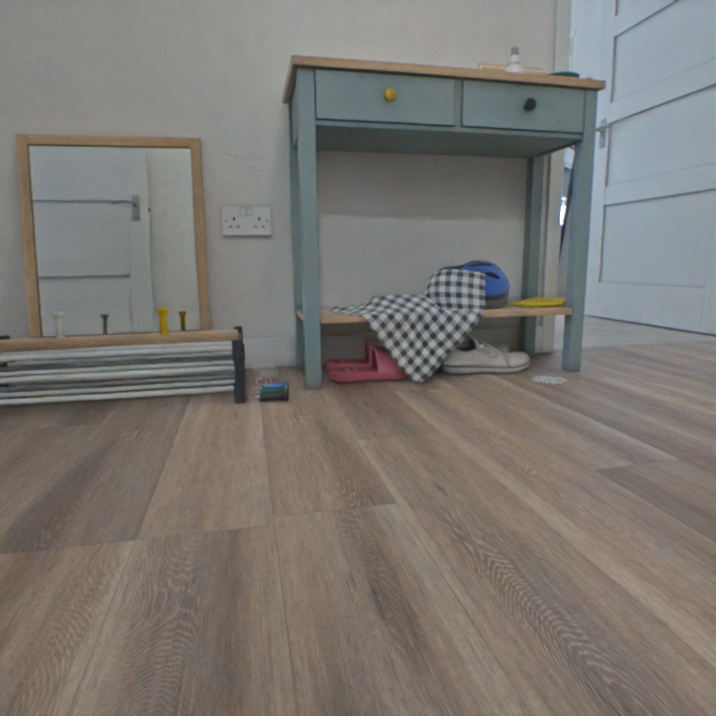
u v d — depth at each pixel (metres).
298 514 0.663
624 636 0.436
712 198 2.113
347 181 1.553
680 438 0.921
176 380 1.315
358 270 1.611
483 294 1.413
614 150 2.664
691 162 2.203
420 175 1.598
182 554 0.572
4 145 1.339
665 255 2.377
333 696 0.381
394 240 1.618
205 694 0.383
